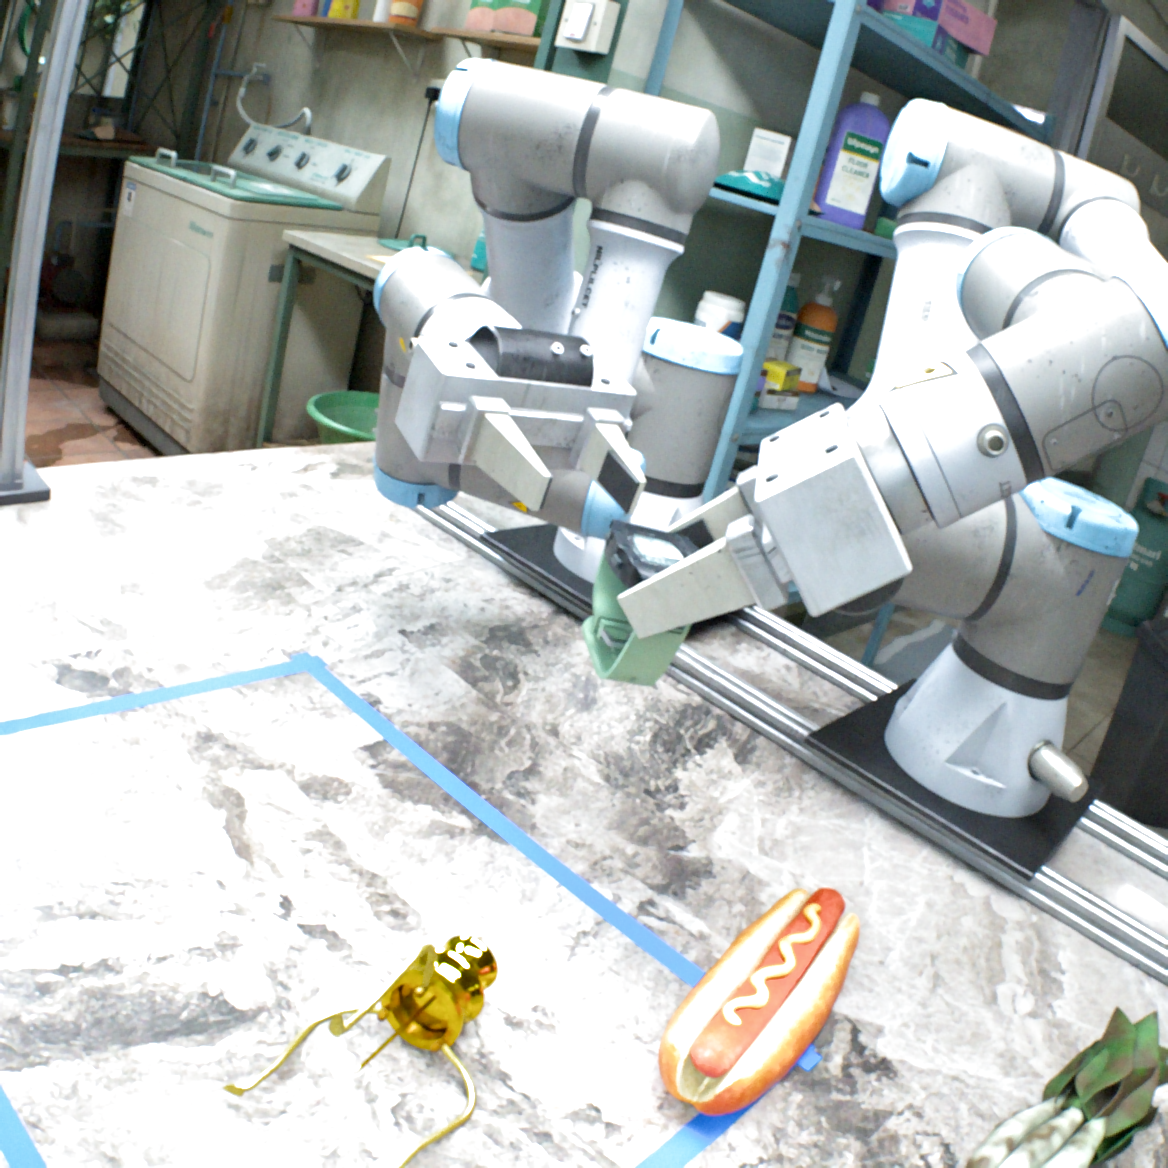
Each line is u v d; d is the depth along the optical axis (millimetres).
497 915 502
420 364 533
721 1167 386
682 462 822
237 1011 400
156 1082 352
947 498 404
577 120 603
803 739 700
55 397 3156
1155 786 2294
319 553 828
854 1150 406
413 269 640
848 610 423
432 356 522
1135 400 377
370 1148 356
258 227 2502
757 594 400
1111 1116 392
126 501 821
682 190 604
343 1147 353
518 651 764
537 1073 414
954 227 607
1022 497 634
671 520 837
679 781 658
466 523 914
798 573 392
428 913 491
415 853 530
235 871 478
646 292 637
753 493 482
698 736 716
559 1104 401
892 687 823
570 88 609
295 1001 415
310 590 766
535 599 853
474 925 491
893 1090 445
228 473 932
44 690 560
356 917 474
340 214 2657
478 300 603
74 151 3286
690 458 824
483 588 847
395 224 2852
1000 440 388
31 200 680
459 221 2671
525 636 789
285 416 2825
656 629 426
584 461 558
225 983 412
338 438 2460
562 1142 383
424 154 2739
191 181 2587
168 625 666
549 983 467
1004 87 4009
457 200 2668
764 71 1731
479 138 623
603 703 725
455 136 626
